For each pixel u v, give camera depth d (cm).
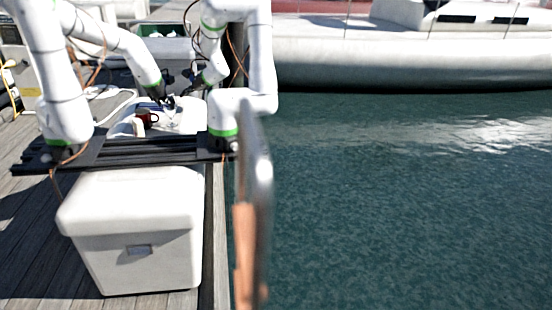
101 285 131.6
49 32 86.2
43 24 84.4
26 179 212.8
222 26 128.3
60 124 99.0
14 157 236.3
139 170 123.3
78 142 104.9
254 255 42.0
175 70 208.4
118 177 118.7
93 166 120.1
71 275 148.3
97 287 143.3
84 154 123.8
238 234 64.0
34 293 139.3
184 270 133.0
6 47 270.9
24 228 173.4
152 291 139.0
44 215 183.0
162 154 127.1
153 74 125.8
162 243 121.2
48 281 144.9
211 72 159.5
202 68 467.4
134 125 140.1
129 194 111.8
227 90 123.9
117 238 116.4
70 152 120.7
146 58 120.0
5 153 240.8
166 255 125.7
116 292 135.9
